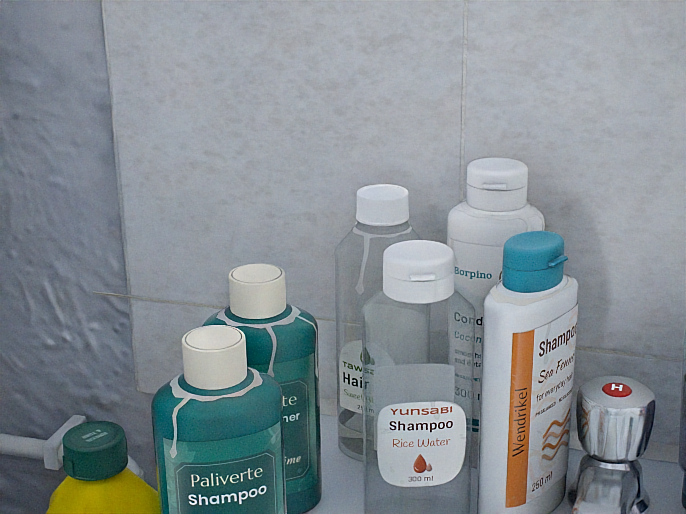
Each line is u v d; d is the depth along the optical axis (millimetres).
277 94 784
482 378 683
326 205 802
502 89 737
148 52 801
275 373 689
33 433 967
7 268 915
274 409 621
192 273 854
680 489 754
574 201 749
